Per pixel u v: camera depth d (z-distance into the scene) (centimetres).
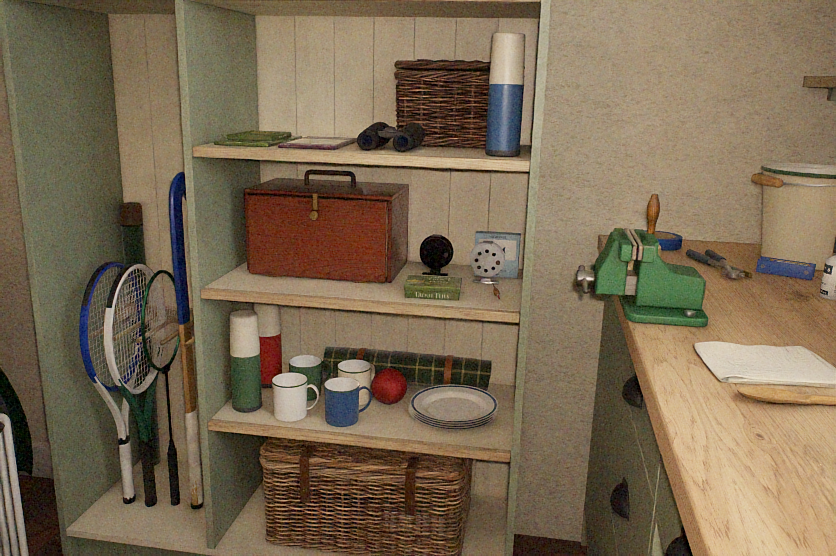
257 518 196.2
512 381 199.2
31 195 167.9
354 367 189.6
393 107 185.4
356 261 172.0
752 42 168.6
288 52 186.4
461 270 187.2
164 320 200.2
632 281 122.4
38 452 232.9
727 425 83.0
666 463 80.2
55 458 184.1
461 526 178.3
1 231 215.9
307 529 189.7
